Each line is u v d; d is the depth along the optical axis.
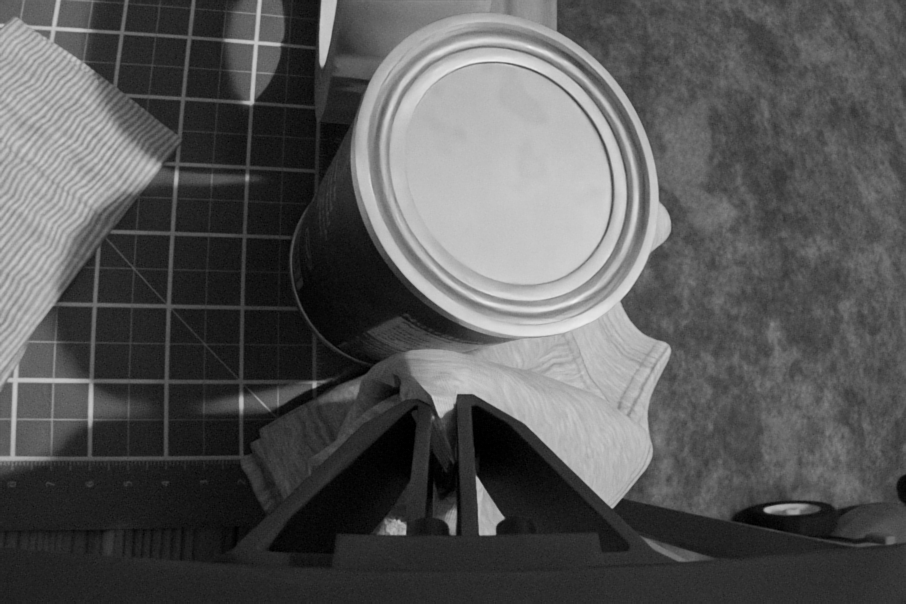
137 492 0.202
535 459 0.101
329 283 0.175
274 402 0.221
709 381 1.301
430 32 0.136
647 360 0.285
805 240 1.452
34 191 0.201
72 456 0.197
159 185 0.220
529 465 0.103
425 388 0.114
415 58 0.135
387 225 0.127
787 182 1.463
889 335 1.498
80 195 0.207
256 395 0.219
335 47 0.165
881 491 1.413
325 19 0.231
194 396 0.213
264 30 0.241
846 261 1.487
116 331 0.208
